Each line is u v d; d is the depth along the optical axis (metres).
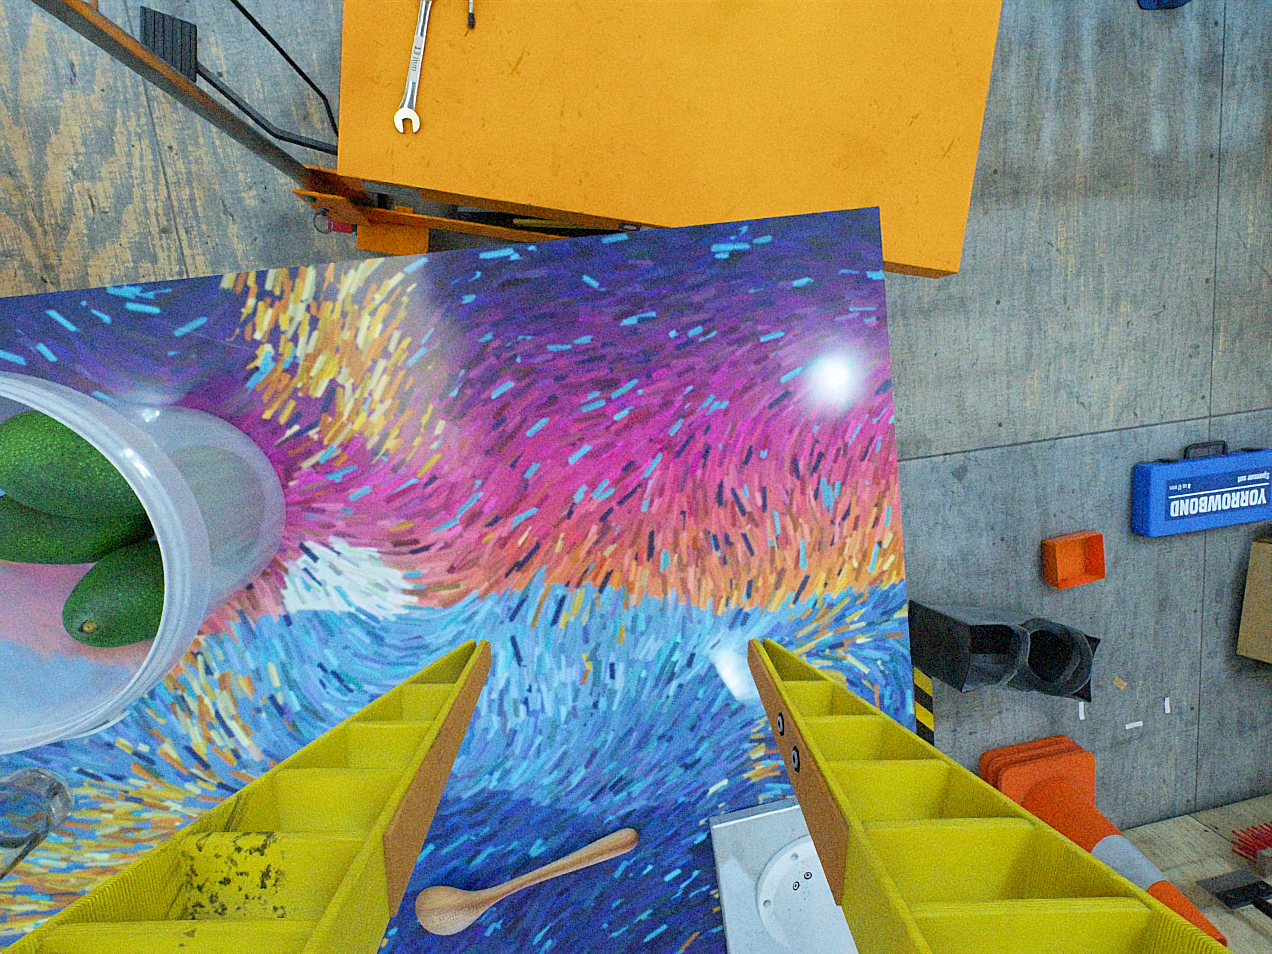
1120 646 1.759
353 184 0.833
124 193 1.212
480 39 0.803
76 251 1.213
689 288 0.552
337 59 1.237
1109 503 1.683
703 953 0.657
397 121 0.796
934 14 0.893
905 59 0.895
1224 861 1.699
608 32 0.826
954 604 1.651
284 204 1.259
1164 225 1.588
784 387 0.580
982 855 0.097
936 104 0.912
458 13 0.795
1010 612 1.665
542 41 0.815
